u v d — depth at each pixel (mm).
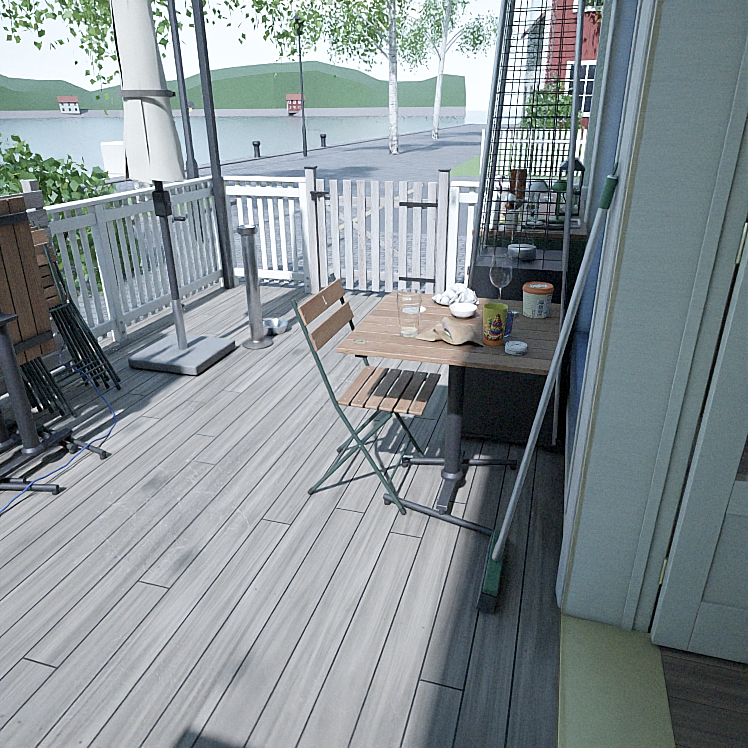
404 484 2526
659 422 1537
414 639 1788
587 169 3912
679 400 1488
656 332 1451
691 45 1211
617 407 1553
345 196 4718
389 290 4922
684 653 1735
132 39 3003
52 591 1978
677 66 1231
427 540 2197
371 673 1681
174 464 2683
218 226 5093
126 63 3044
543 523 2282
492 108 2324
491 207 2806
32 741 1507
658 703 1586
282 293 5171
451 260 4706
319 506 2391
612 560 1738
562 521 2292
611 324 1475
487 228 2843
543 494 2453
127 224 4108
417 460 2629
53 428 2997
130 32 2993
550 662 1710
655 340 1459
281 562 2097
